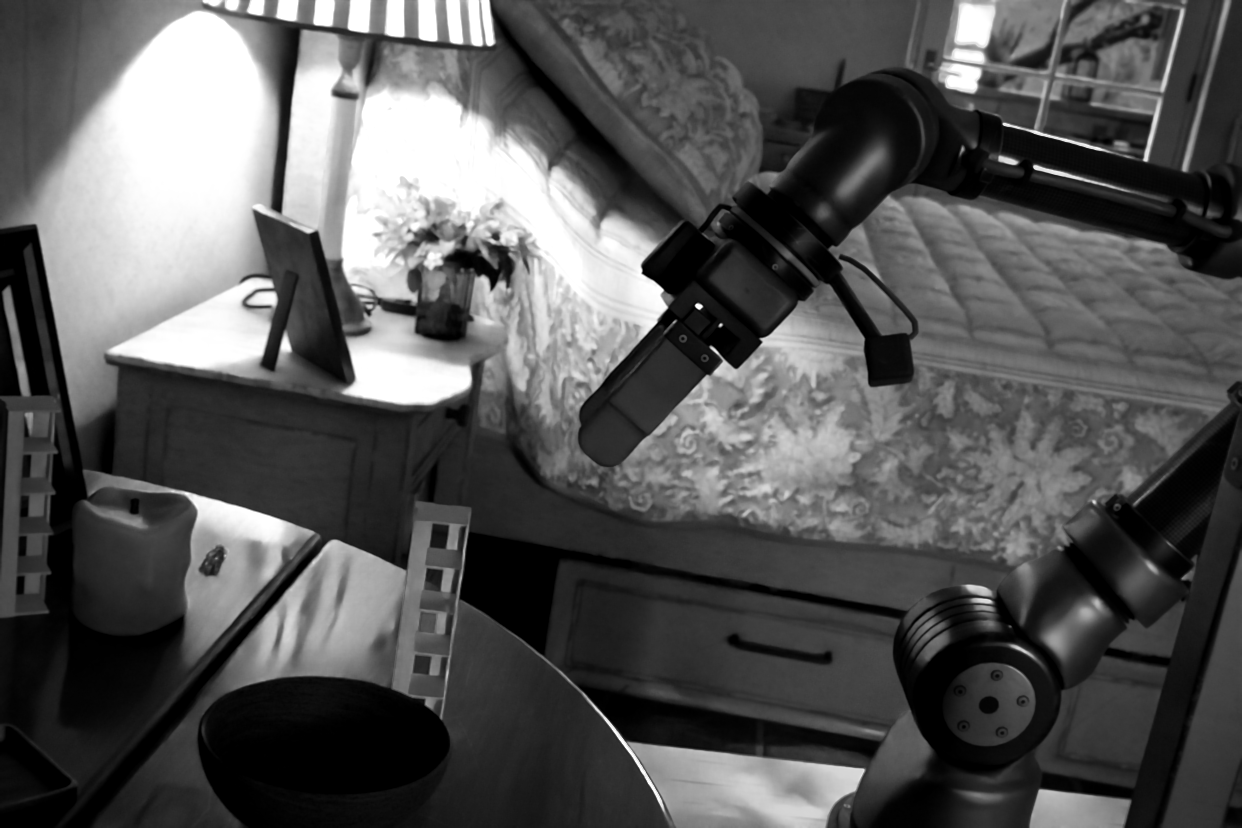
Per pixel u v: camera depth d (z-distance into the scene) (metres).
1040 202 0.823
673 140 2.467
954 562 2.384
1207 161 5.646
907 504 2.271
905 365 0.811
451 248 1.962
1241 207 0.815
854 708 2.504
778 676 2.504
